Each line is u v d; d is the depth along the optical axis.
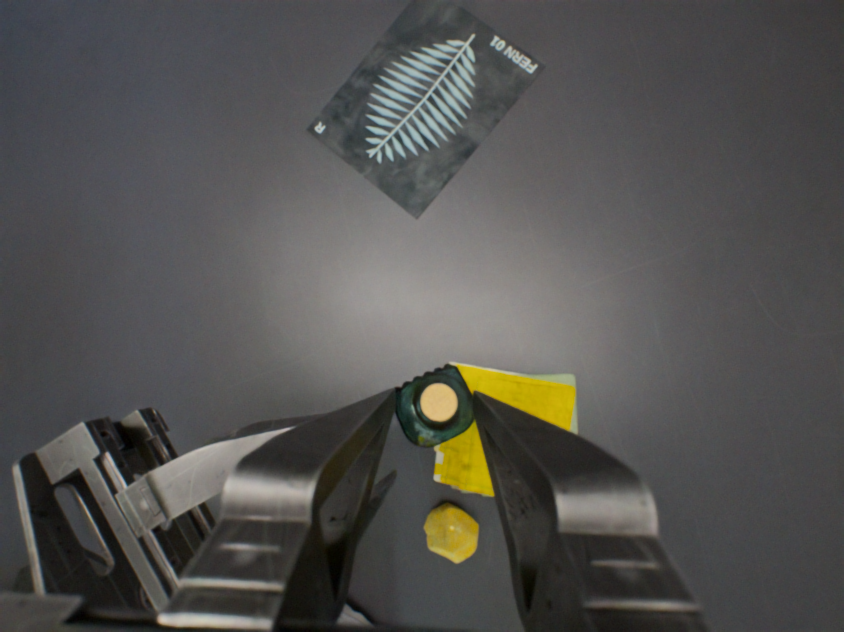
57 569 0.111
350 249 0.412
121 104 0.462
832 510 0.338
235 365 0.424
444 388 0.110
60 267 0.463
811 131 0.355
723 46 0.369
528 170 0.390
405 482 0.392
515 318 0.385
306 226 0.421
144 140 0.455
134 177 0.454
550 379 0.366
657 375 0.364
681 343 0.362
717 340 0.358
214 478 0.120
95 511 0.131
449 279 0.396
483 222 0.394
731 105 0.366
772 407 0.349
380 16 0.420
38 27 0.485
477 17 0.405
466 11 0.405
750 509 0.347
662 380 0.363
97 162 0.462
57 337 0.458
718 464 0.353
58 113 0.474
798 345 0.348
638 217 0.373
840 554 0.336
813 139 0.355
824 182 0.352
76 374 0.452
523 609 0.083
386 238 0.407
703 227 0.364
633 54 0.381
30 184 0.475
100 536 0.128
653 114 0.376
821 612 0.336
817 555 0.338
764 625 0.341
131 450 0.149
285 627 0.052
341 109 0.420
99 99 0.466
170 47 0.456
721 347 0.357
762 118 0.362
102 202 0.459
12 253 0.473
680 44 0.375
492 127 0.396
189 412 0.430
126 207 0.454
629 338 0.369
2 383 0.466
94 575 0.119
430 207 0.402
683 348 0.362
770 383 0.350
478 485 0.376
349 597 0.395
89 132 0.466
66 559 0.115
